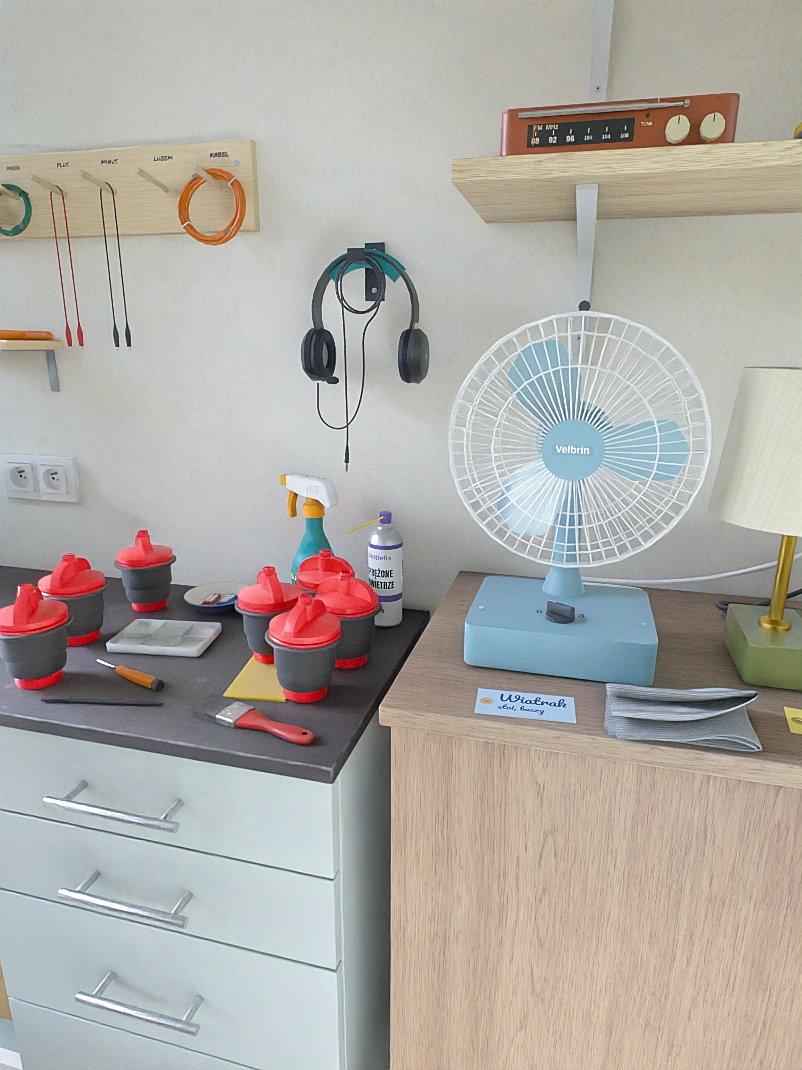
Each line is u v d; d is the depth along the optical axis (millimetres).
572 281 920
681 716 590
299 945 776
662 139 694
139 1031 892
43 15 1005
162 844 791
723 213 840
